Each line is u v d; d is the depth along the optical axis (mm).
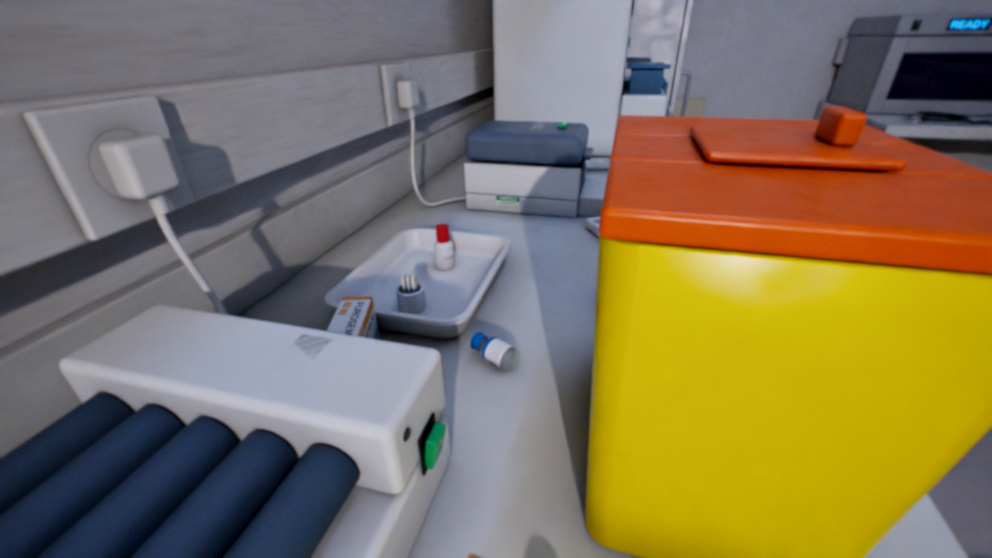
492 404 357
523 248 615
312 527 192
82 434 235
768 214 139
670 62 1457
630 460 207
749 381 166
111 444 222
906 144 220
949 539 257
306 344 267
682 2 1372
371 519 221
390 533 220
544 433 330
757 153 186
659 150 216
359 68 585
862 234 130
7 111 256
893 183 165
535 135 671
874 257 131
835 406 162
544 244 626
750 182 169
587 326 449
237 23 454
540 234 657
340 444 219
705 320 157
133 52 362
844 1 1693
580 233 659
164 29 384
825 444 172
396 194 788
